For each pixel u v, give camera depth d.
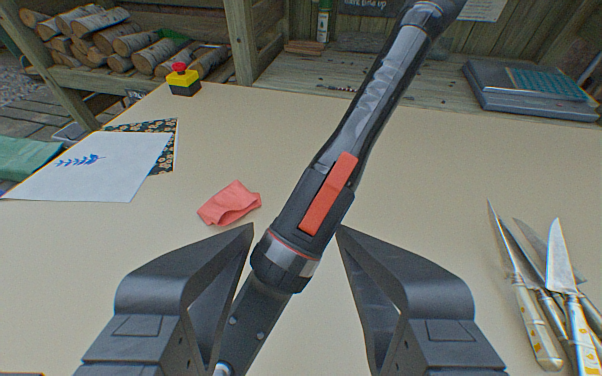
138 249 0.392
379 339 0.095
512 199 0.467
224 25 1.343
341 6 1.138
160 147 0.566
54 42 1.090
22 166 1.456
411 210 0.448
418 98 0.852
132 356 0.058
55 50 1.128
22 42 1.085
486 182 0.498
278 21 1.199
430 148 0.572
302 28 1.254
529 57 1.100
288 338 0.309
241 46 0.845
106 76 1.112
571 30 0.954
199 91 0.761
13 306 0.333
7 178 1.474
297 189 0.128
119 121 0.644
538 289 0.341
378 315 0.100
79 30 1.005
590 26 0.897
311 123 0.642
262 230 0.417
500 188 0.486
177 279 0.071
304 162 0.537
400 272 0.077
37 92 2.701
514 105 0.764
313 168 0.127
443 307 0.067
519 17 1.014
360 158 0.125
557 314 0.316
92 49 1.073
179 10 1.384
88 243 0.399
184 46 1.368
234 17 0.783
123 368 0.057
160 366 0.059
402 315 0.071
